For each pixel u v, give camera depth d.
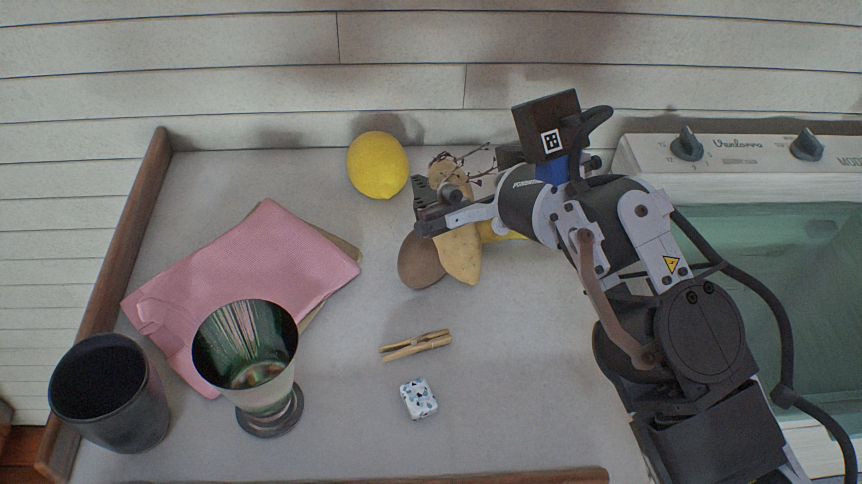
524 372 0.579
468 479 0.477
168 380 0.560
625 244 0.358
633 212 0.352
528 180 0.427
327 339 0.598
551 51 0.714
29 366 1.190
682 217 0.373
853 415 0.546
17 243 0.906
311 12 0.661
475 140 0.813
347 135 0.793
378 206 0.728
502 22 0.682
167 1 0.633
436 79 0.736
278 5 0.648
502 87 0.750
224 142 0.788
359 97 0.749
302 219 0.710
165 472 0.499
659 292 0.342
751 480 0.347
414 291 0.642
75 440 0.503
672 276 0.347
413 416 0.533
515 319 0.621
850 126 0.827
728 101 0.784
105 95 0.717
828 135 0.774
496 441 0.531
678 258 0.351
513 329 0.613
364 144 0.699
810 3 0.675
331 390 0.560
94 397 0.499
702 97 0.777
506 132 0.806
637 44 0.712
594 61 0.728
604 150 0.841
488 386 0.568
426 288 0.646
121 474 0.496
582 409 0.554
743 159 0.729
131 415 0.444
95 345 0.478
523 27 0.688
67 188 0.828
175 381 0.560
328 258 0.636
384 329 0.608
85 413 0.485
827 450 0.643
